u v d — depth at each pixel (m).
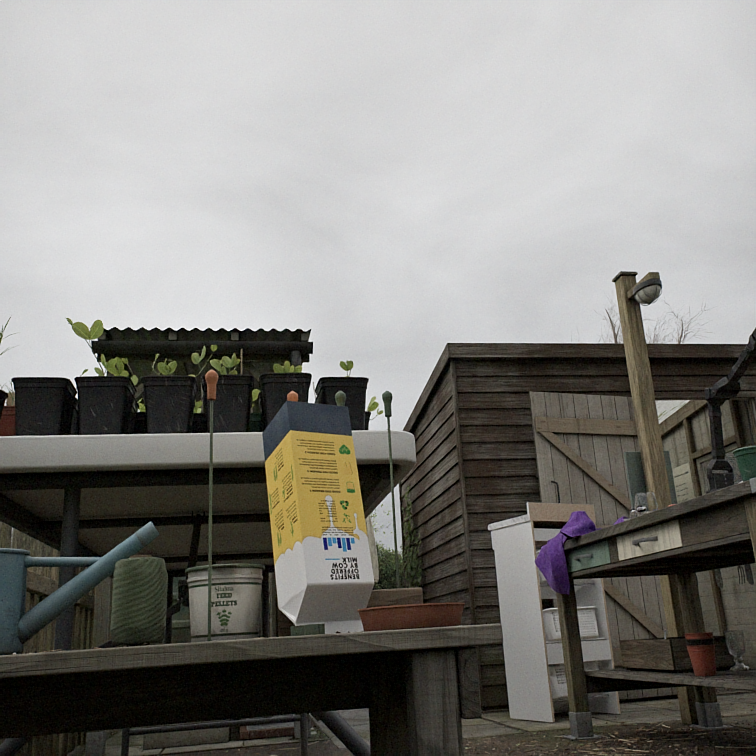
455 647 0.786
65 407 1.188
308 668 0.990
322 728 4.518
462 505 5.231
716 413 2.983
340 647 0.722
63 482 1.207
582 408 5.457
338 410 1.001
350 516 0.934
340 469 0.959
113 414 1.177
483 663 4.968
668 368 5.809
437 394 5.950
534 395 5.352
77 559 0.948
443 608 0.770
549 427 5.293
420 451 6.589
